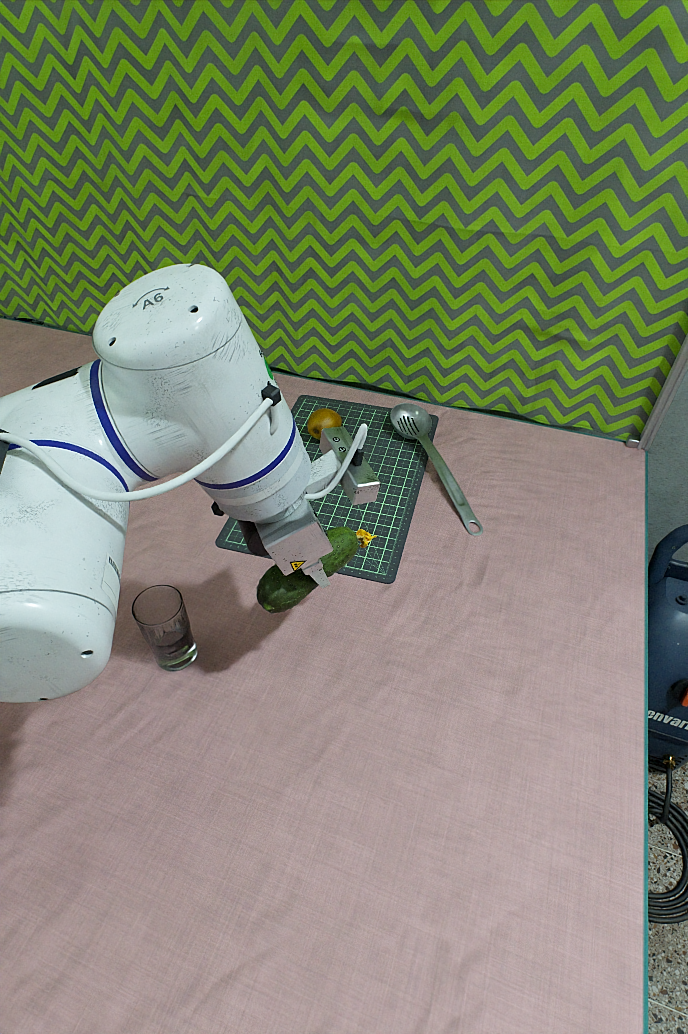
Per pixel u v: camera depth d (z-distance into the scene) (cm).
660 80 75.7
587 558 91.3
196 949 56.7
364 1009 53.5
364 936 57.4
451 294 104.3
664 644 121.9
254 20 87.5
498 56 79.6
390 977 55.1
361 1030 52.5
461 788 67.1
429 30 81.1
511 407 117.8
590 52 77.1
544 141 85.2
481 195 91.9
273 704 74.5
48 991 54.6
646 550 92.3
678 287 91.3
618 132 81.1
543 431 114.1
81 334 142.8
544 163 87.1
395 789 67.1
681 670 121.4
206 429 40.8
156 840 63.5
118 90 100.6
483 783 67.5
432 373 116.8
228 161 103.0
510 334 107.1
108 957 56.4
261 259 114.3
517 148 86.5
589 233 90.8
